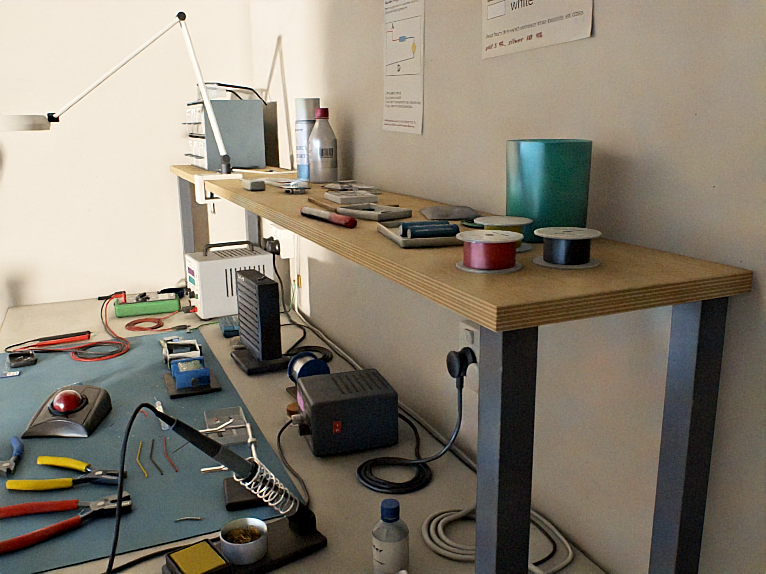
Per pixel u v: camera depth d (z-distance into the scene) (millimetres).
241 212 2059
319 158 1311
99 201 1894
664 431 592
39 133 1800
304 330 1593
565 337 786
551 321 464
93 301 1899
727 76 555
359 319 1391
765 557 568
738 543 592
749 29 532
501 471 493
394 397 1009
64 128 1822
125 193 1917
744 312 564
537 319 459
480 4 872
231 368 1370
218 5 1913
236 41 1953
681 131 604
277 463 983
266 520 846
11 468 950
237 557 739
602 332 727
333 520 844
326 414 981
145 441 1055
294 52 1600
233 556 739
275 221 931
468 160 940
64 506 859
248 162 1735
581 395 770
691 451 573
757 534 573
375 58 1186
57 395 1108
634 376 690
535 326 479
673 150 614
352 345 1445
